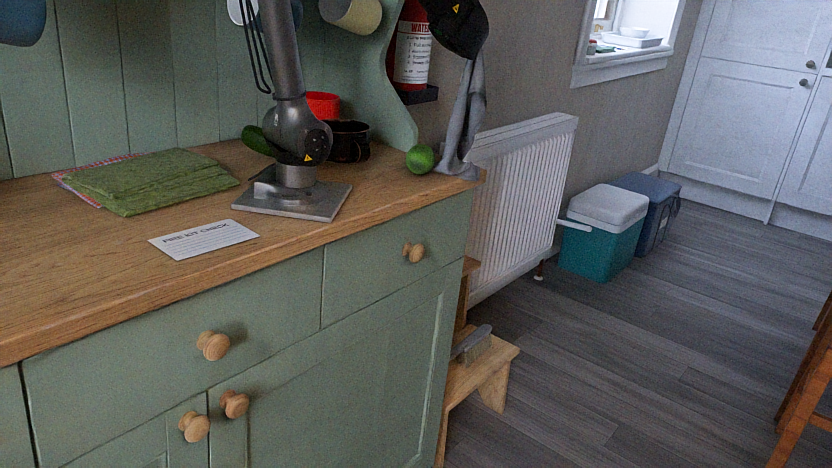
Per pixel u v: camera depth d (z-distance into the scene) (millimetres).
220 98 1246
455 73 1921
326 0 1193
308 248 934
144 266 789
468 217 1325
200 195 1004
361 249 1064
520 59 2207
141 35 1083
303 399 1087
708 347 2418
